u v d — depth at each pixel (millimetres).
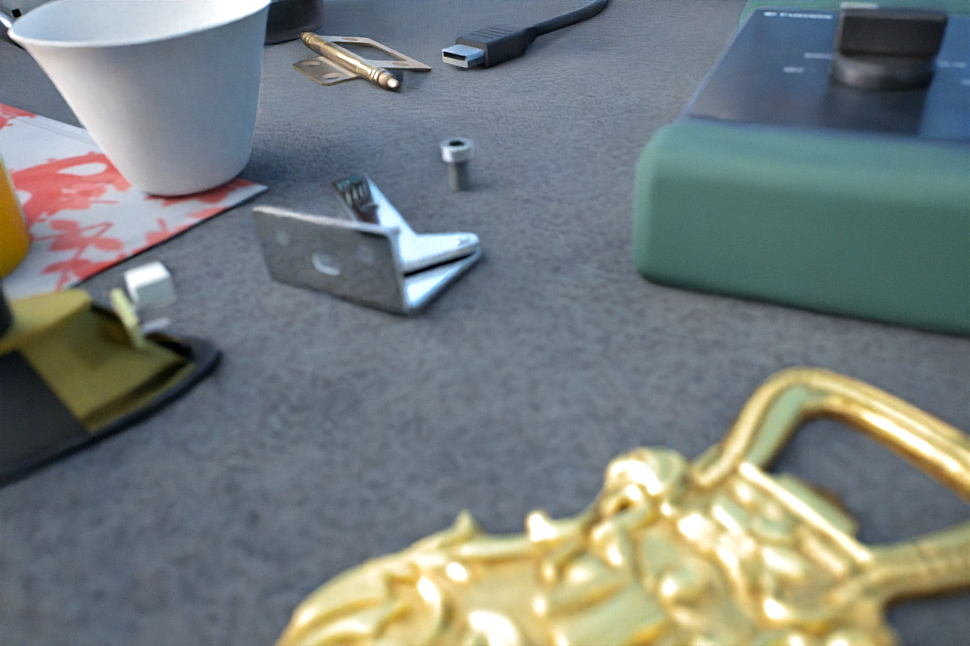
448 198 252
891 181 167
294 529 146
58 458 163
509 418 166
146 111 232
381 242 187
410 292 202
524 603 127
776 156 178
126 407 171
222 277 221
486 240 228
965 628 122
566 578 130
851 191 170
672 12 410
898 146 178
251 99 253
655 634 120
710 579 127
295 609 132
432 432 164
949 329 176
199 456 163
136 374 172
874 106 200
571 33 391
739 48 243
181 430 170
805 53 236
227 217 251
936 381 168
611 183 253
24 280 223
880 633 117
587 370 178
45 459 162
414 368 182
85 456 165
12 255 227
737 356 178
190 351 193
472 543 135
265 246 211
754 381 171
